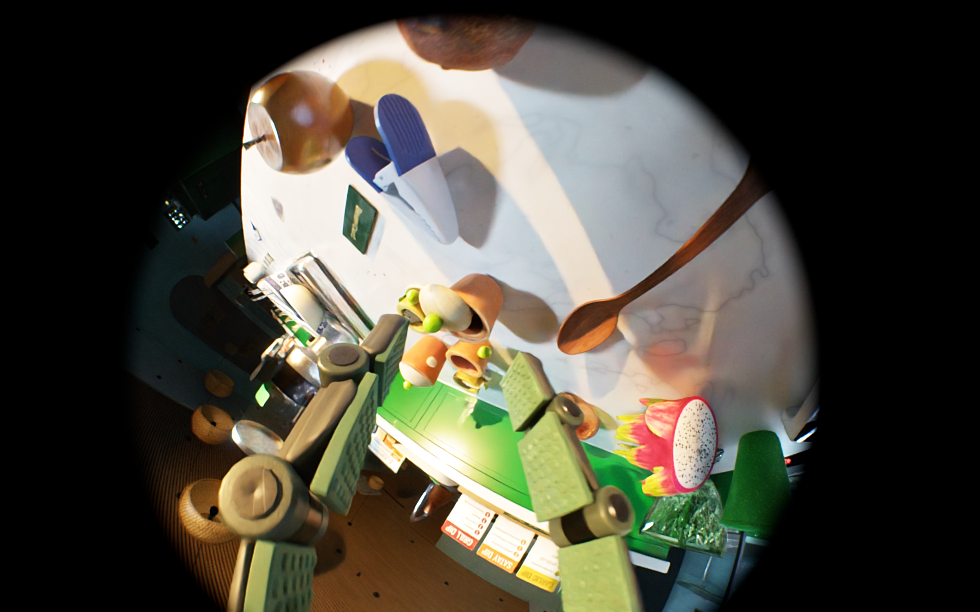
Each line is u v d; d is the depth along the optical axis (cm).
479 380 31.8
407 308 20.8
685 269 6.9
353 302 39.7
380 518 357.6
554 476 5.3
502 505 32.0
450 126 7.0
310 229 23.0
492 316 15.3
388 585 176.3
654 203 5.7
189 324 187.2
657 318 10.3
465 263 16.4
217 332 250.9
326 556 163.5
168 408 104.7
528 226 10.9
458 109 5.9
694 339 9.2
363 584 154.4
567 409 6.8
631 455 14.5
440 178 9.8
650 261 8.0
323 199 16.2
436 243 15.9
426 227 11.9
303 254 31.9
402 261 20.3
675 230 5.9
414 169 8.2
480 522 39.9
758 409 7.2
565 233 10.0
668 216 5.7
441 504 77.6
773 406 5.9
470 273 17.1
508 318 19.6
